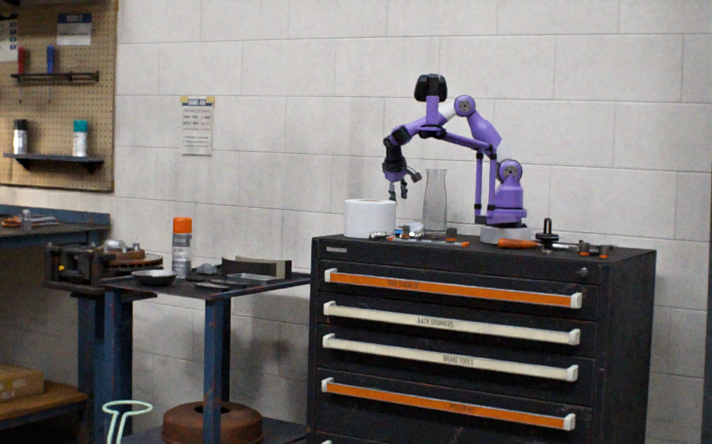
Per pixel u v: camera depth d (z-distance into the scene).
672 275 3.277
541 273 2.910
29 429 4.661
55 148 4.575
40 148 4.623
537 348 2.925
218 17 4.121
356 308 3.143
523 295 2.895
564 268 2.878
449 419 3.061
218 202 4.159
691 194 3.236
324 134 3.899
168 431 3.558
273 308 4.048
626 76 3.323
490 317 2.987
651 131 3.291
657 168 3.287
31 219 4.116
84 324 4.407
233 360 4.157
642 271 3.084
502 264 2.963
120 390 3.535
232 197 4.123
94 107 4.447
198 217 4.213
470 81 3.596
